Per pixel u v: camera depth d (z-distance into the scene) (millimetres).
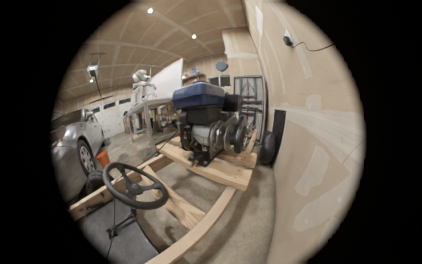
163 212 362
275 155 664
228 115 492
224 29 702
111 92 1797
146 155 1067
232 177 301
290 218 107
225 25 531
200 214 195
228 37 862
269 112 1104
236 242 165
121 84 2178
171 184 632
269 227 185
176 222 309
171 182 654
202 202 483
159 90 1513
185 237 105
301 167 217
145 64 1815
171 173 766
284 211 188
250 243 131
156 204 148
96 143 602
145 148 1288
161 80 1394
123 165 219
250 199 454
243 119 443
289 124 431
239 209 397
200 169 360
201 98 267
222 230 266
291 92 316
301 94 201
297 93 241
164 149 538
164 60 2144
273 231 140
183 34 851
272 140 637
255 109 1183
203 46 1660
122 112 3001
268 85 928
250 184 589
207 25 571
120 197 76
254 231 204
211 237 223
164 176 716
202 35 1014
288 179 319
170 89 1375
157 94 1581
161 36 660
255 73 1146
